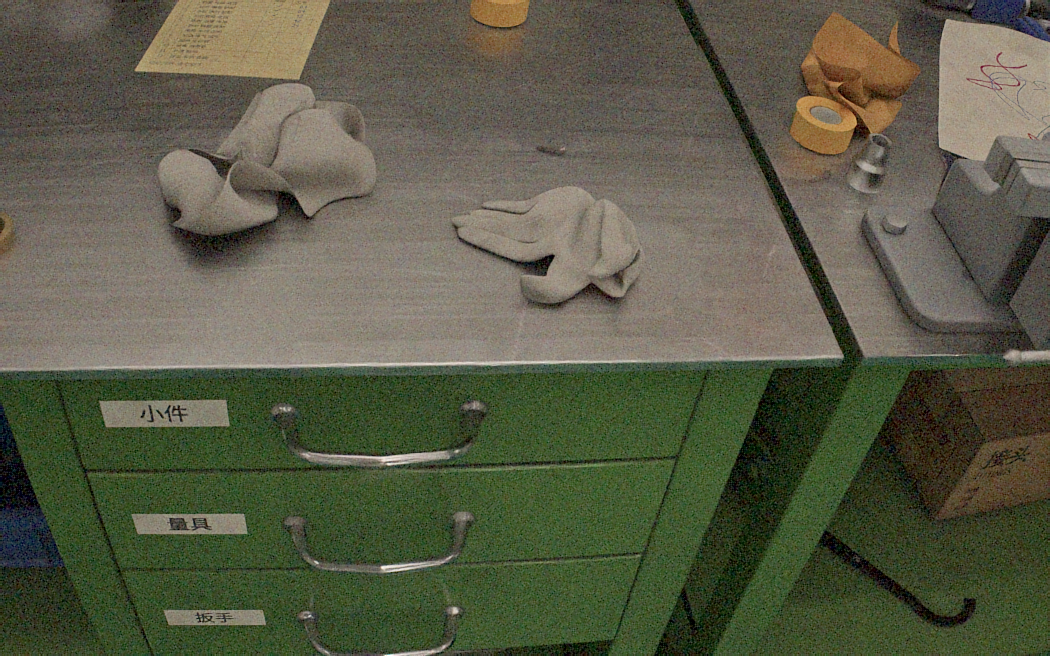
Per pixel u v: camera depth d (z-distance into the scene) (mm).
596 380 702
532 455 742
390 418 679
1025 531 1494
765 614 1019
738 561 992
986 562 1435
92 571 728
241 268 627
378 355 605
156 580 747
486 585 853
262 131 671
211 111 735
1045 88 1094
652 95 879
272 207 664
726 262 741
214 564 749
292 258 644
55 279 579
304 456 628
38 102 698
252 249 641
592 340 656
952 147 932
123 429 622
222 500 697
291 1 873
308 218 675
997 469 1418
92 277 589
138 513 685
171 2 838
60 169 651
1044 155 656
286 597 802
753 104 907
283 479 697
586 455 757
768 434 1348
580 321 665
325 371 592
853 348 720
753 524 957
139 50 774
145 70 754
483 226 699
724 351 676
